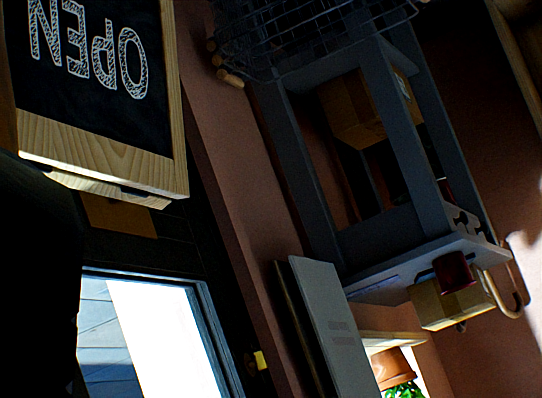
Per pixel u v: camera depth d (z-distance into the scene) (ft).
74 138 4.440
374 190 12.762
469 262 11.348
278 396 9.090
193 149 9.483
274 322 9.310
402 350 12.857
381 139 12.601
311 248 10.970
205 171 9.436
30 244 0.225
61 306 0.221
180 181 5.259
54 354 0.213
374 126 12.047
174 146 5.251
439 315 11.620
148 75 5.139
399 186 13.352
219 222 9.361
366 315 11.756
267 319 9.195
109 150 4.684
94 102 4.652
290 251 10.374
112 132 4.758
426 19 13.569
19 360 0.208
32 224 0.228
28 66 4.232
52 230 0.230
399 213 10.542
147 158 4.988
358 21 10.468
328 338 9.365
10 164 0.242
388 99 10.605
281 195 10.777
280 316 9.488
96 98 4.672
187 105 9.535
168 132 5.249
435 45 14.247
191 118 9.514
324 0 12.033
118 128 4.811
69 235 0.232
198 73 10.018
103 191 4.837
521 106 13.892
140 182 4.898
